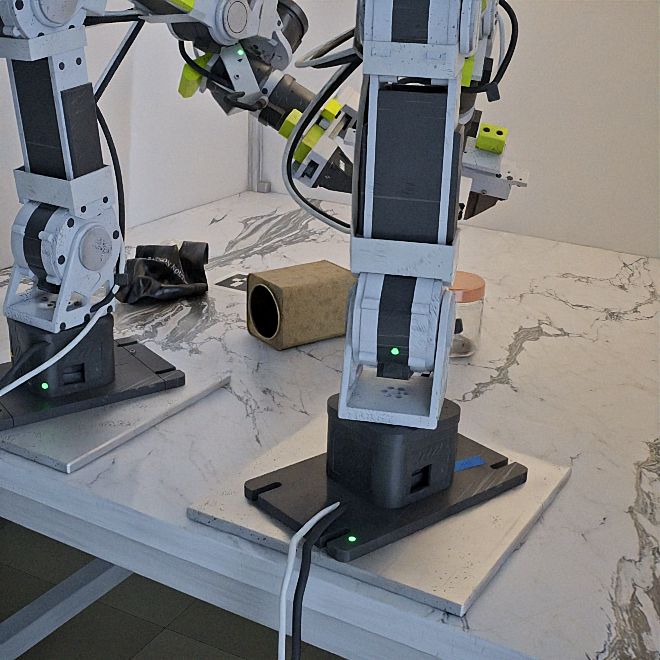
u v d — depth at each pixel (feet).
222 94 3.705
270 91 3.634
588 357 3.806
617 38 4.848
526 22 5.048
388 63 2.304
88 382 3.233
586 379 3.611
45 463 2.894
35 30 2.796
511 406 3.380
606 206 5.118
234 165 5.964
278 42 3.705
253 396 3.390
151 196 5.371
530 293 4.487
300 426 3.193
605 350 3.878
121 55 3.374
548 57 5.044
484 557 2.479
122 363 3.445
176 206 5.572
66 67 2.916
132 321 4.008
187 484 2.833
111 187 3.140
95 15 3.275
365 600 2.381
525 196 5.321
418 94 2.420
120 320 4.014
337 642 2.512
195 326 3.979
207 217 5.522
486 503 2.721
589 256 5.058
